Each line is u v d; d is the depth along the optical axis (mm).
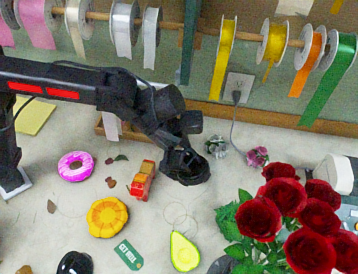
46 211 813
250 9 742
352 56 612
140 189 744
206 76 944
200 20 660
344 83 891
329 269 347
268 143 1016
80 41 669
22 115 1006
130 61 940
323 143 1032
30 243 757
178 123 618
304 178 936
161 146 642
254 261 544
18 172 821
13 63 522
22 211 808
